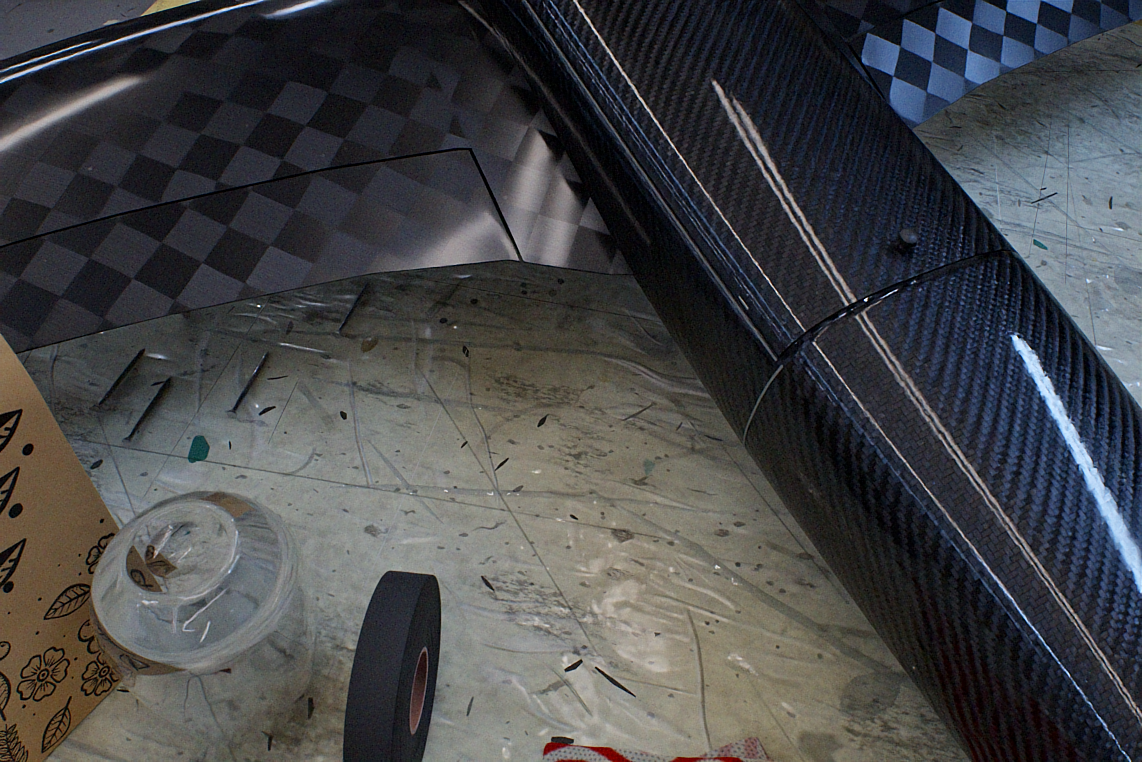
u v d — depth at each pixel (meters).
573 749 0.436
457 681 0.457
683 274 0.454
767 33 0.493
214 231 0.491
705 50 0.483
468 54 0.562
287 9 0.576
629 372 0.585
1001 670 0.347
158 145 0.509
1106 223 0.688
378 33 0.565
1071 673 0.328
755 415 0.434
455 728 0.442
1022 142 0.749
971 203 0.447
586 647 0.468
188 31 0.561
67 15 2.494
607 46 0.494
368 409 0.562
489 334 0.603
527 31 0.536
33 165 0.495
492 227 0.514
